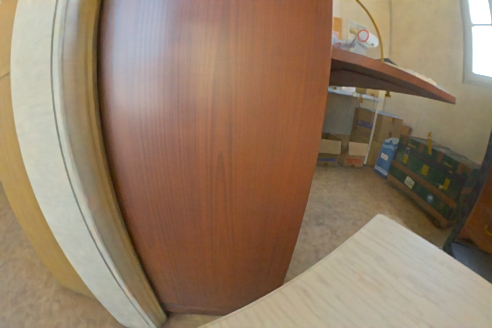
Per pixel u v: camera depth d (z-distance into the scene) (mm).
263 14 204
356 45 1264
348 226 999
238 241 359
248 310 121
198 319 517
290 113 263
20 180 276
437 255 148
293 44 222
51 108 165
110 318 442
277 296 133
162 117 256
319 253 821
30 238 362
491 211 518
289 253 381
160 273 401
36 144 181
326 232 958
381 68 254
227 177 300
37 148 184
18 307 275
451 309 81
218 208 324
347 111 2239
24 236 606
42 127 173
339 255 172
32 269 468
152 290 424
